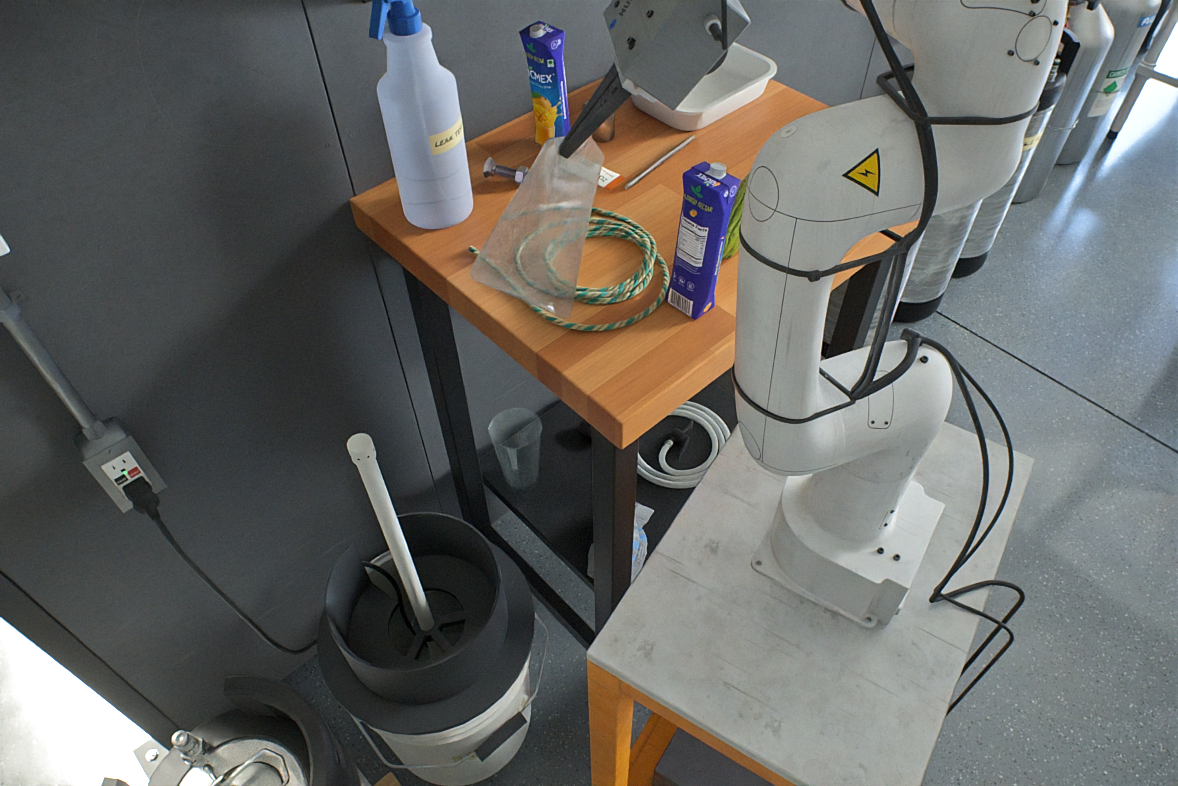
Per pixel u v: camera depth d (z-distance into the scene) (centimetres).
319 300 109.9
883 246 101.3
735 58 120.8
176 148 85.2
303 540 136.2
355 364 121.4
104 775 144.2
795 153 46.6
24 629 106.5
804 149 46.4
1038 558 169.7
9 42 69.9
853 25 163.1
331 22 89.0
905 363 59.2
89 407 95.2
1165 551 170.2
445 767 123.4
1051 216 243.8
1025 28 42.7
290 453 122.5
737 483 88.5
